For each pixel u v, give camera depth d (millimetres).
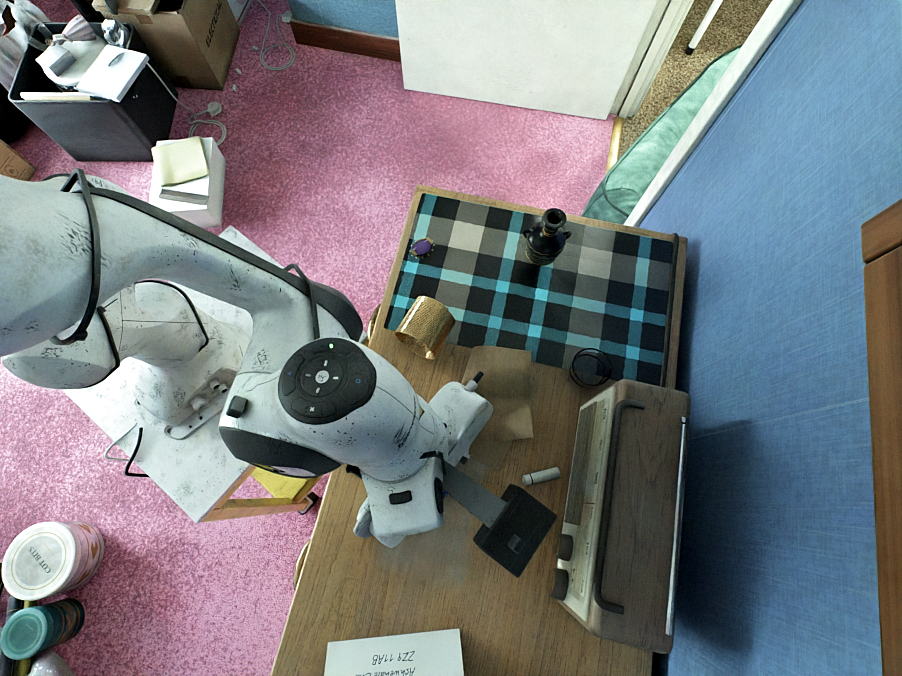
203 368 743
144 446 804
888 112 410
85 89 1541
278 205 1758
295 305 413
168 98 1844
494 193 1775
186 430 804
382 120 1881
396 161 1820
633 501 469
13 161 1715
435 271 718
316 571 590
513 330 687
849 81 471
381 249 1700
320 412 320
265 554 1386
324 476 1456
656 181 985
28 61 1614
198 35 1726
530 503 427
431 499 417
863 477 355
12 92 1554
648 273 717
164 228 329
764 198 579
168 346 644
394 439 363
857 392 377
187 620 1334
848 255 420
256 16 2058
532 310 697
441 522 420
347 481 623
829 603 360
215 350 747
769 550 436
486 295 706
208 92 1926
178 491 781
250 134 1861
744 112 685
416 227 742
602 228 741
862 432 364
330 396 324
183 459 797
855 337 392
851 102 461
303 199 1768
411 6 1583
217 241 363
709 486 559
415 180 1793
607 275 714
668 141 1544
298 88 1931
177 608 1343
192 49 1748
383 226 1730
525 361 634
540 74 1732
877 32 446
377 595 581
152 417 810
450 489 456
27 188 265
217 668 1297
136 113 1653
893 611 289
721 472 541
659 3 1464
